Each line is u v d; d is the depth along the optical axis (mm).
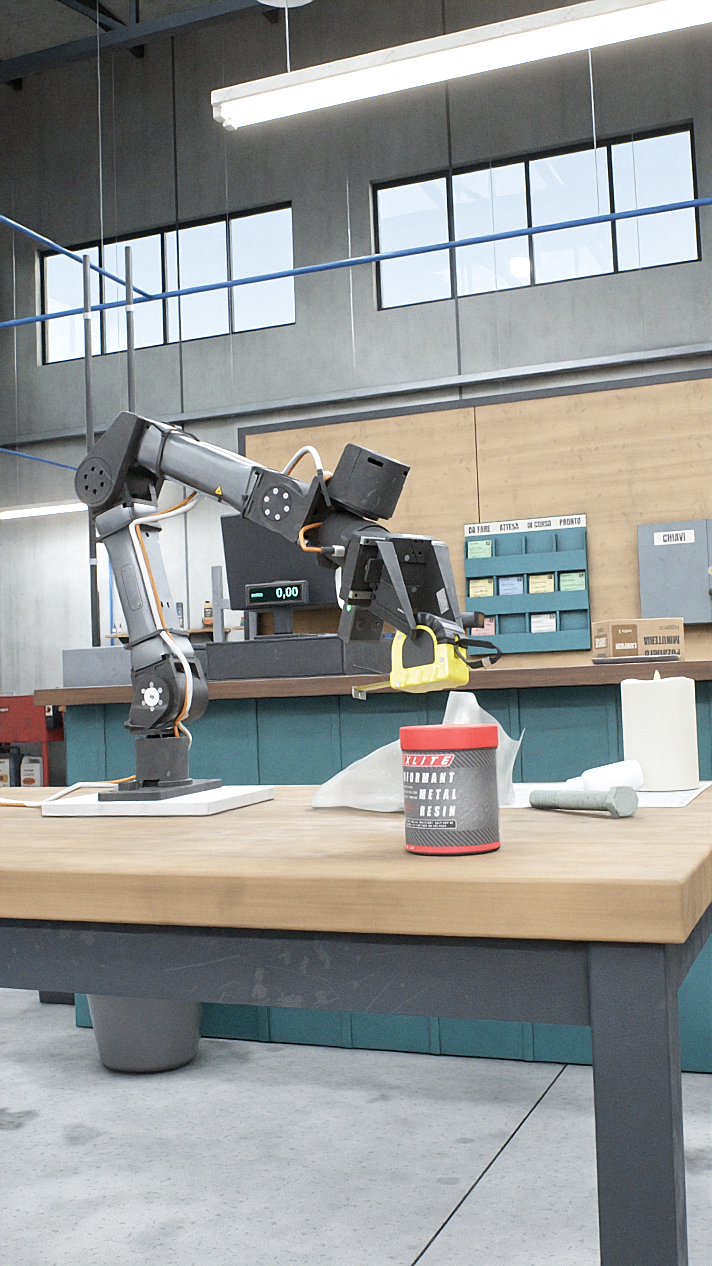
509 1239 2026
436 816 928
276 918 871
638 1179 787
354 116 10241
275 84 3529
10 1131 2634
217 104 3603
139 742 1428
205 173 10751
